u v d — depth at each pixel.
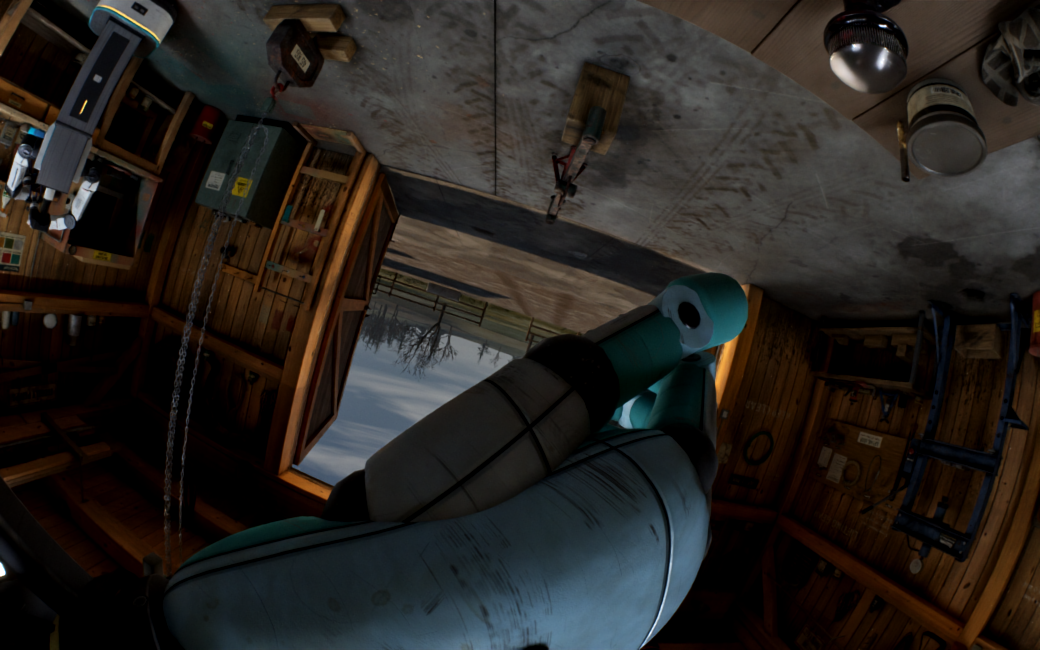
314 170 3.161
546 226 3.907
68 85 1.443
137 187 2.482
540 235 4.319
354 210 3.301
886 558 1.746
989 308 1.217
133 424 3.283
